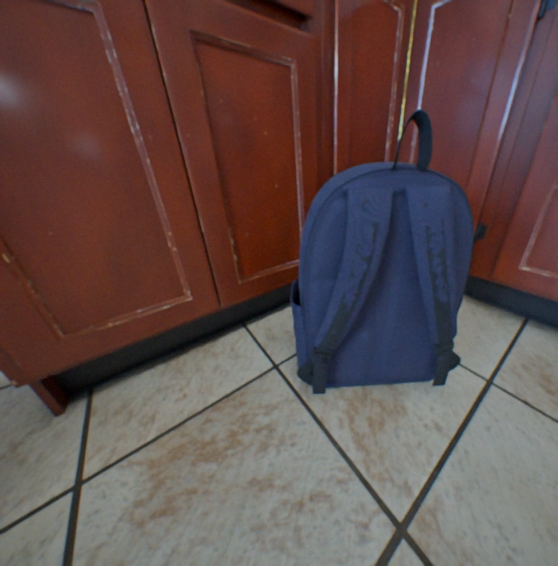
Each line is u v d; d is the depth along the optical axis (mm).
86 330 383
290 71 462
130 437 391
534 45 475
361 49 549
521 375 491
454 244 340
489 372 499
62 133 303
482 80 544
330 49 513
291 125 499
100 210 350
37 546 280
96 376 480
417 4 596
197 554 273
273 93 455
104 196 348
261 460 358
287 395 457
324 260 338
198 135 393
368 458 358
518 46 480
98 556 272
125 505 313
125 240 381
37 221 314
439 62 600
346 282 313
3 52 258
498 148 553
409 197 299
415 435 387
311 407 434
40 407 442
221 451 370
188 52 351
